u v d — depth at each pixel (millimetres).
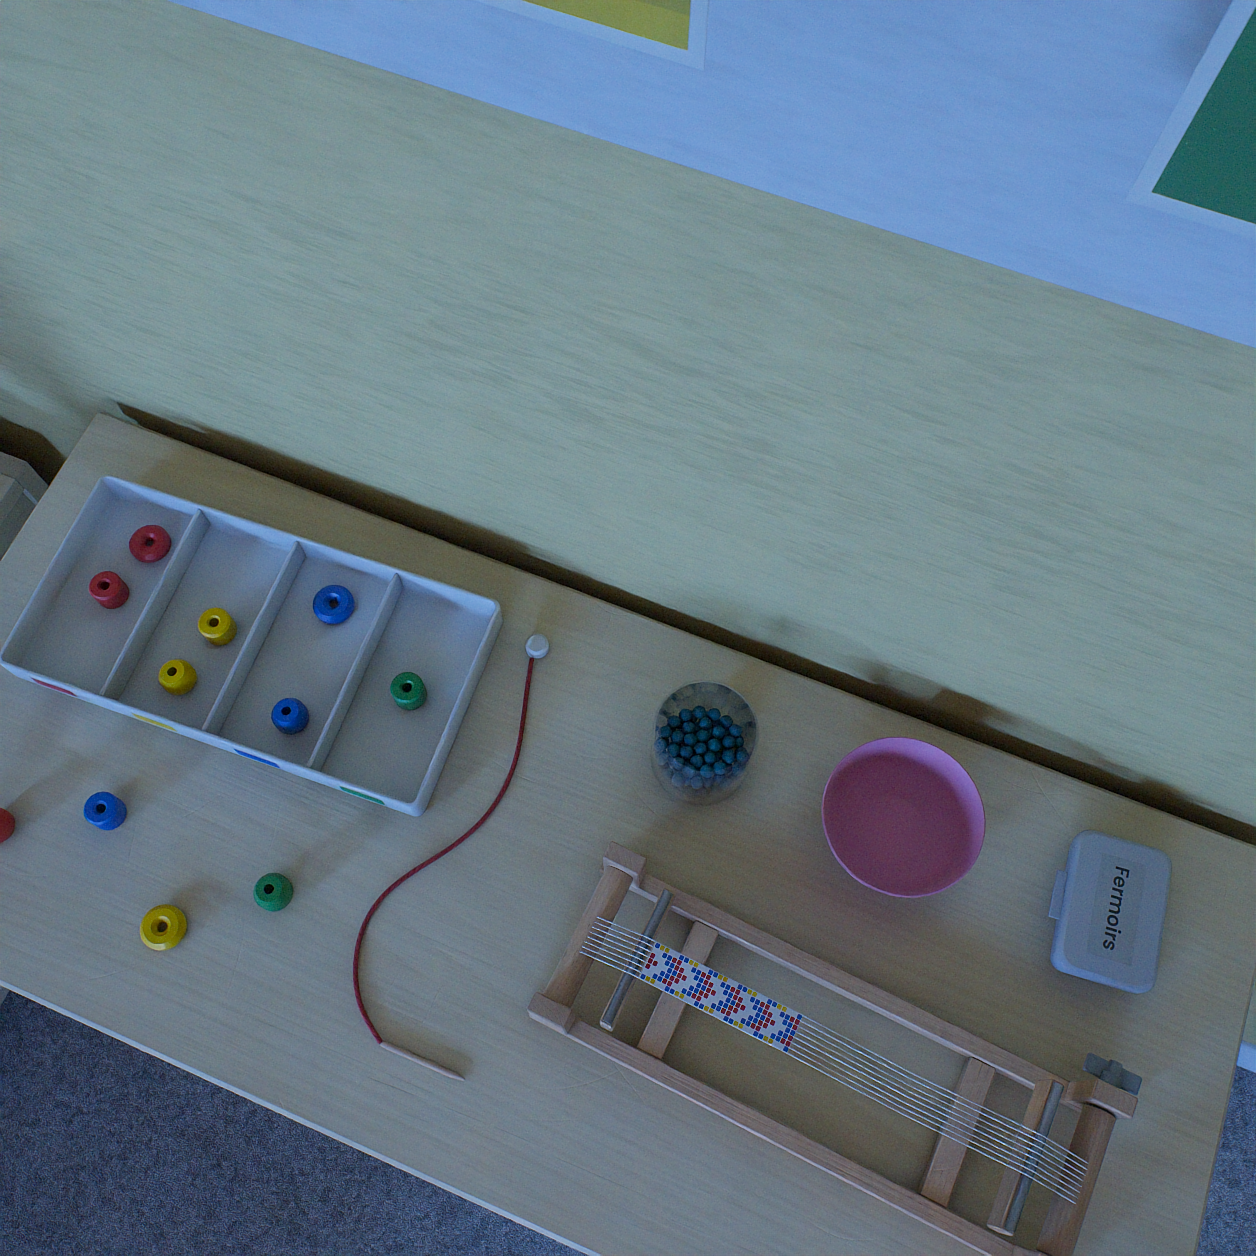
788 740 824
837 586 734
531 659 840
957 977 767
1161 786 806
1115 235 421
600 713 831
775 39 404
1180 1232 714
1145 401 487
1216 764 747
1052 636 685
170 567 844
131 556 871
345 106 519
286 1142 1325
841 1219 717
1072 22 358
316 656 843
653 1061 734
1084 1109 695
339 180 567
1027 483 567
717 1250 711
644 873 765
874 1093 683
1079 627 665
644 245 523
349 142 539
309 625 852
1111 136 387
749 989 693
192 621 853
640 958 702
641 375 613
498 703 834
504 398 689
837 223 467
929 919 780
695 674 841
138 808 807
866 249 473
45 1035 1365
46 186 679
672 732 815
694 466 673
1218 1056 749
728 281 522
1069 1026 756
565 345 616
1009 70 380
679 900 769
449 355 670
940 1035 739
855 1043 689
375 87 501
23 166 669
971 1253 710
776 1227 715
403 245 594
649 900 785
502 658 845
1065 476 551
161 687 835
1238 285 419
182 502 860
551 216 530
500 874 791
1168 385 474
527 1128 735
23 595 864
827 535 684
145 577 865
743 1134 734
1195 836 799
